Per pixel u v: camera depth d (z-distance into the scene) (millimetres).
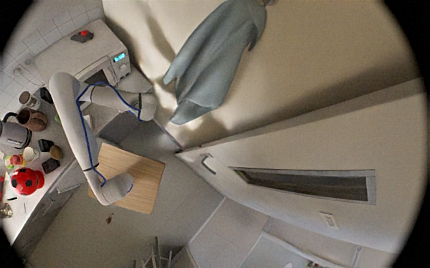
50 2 160
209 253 1693
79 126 318
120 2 411
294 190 469
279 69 307
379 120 117
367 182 191
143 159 744
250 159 502
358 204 252
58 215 981
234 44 250
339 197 300
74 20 416
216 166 883
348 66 181
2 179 305
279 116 423
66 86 272
